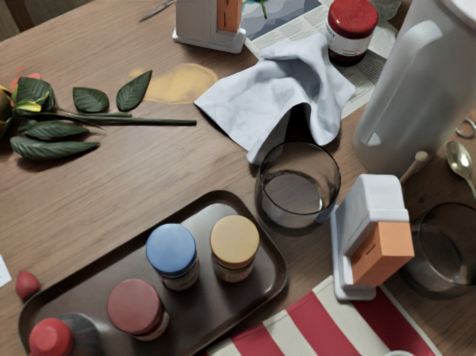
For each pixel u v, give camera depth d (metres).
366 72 0.609
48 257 0.451
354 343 0.404
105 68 0.607
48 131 0.513
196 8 0.578
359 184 0.394
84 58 0.617
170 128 0.552
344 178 0.514
